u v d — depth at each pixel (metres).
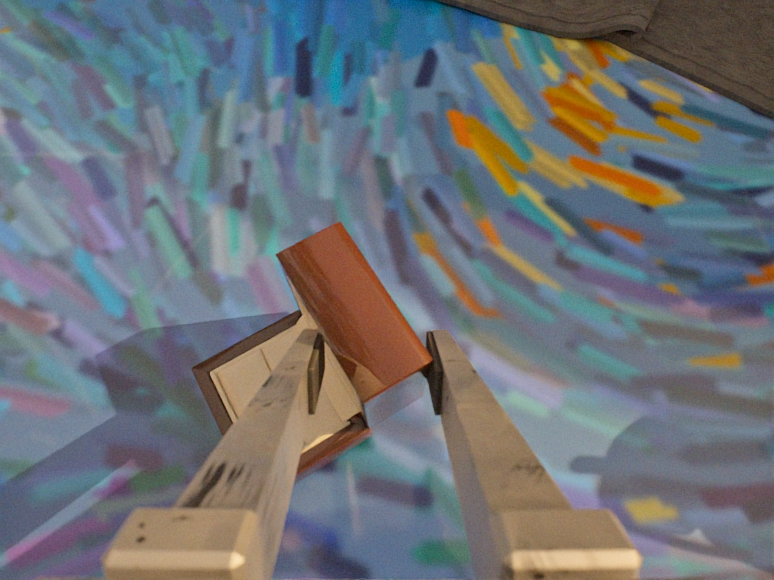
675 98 0.296
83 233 0.260
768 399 0.223
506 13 0.320
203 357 0.233
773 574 0.195
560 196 0.268
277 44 0.316
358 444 0.212
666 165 0.276
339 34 0.319
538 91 0.299
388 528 0.203
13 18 0.329
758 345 0.234
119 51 0.315
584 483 0.209
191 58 0.311
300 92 0.299
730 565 0.196
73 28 0.324
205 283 0.248
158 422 0.221
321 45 0.315
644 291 0.245
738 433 0.217
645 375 0.228
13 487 0.209
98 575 0.196
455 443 0.123
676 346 0.234
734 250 0.254
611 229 0.260
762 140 0.284
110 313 0.242
